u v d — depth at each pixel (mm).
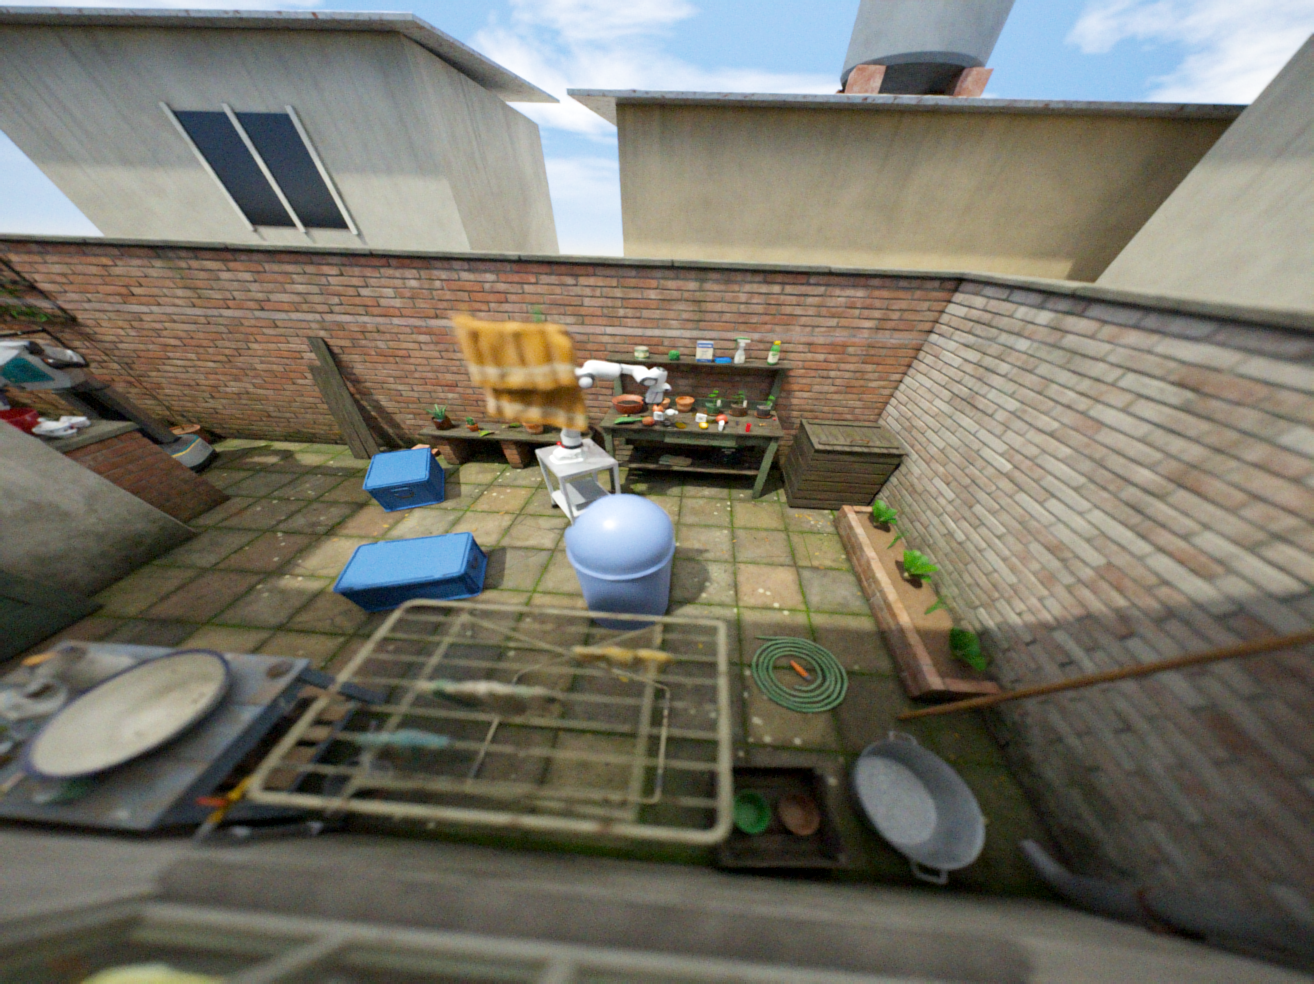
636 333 2521
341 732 1556
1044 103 2169
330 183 3283
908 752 1459
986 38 2696
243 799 1242
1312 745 827
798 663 1876
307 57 2723
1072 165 2516
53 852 772
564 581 2271
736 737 1587
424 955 564
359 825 1317
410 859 988
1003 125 2394
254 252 2290
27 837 870
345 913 618
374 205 3410
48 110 3052
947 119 2390
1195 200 2091
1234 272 1904
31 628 1805
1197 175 2095
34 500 1869
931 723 1659
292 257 2293
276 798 755
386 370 2902
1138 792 1120
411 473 2738
